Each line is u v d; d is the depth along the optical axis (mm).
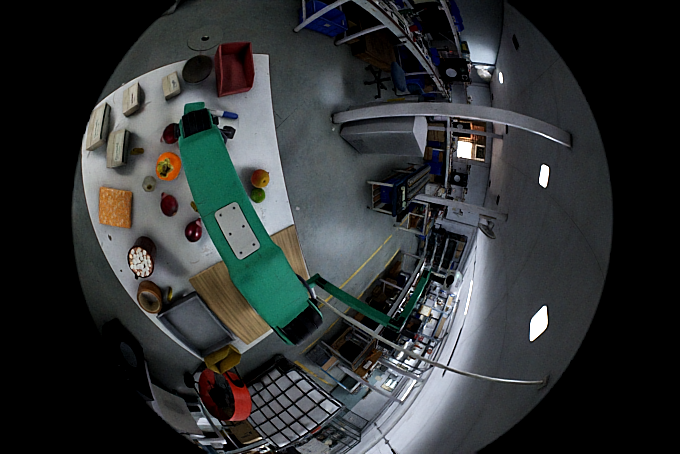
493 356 720
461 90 3494
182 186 317
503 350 628
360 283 3076
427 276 626
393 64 1486
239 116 393
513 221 1590
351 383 4544
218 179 164
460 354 1567
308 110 1367
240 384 799
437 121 4430
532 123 462
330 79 1422
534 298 576
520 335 520
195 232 335
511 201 1791
